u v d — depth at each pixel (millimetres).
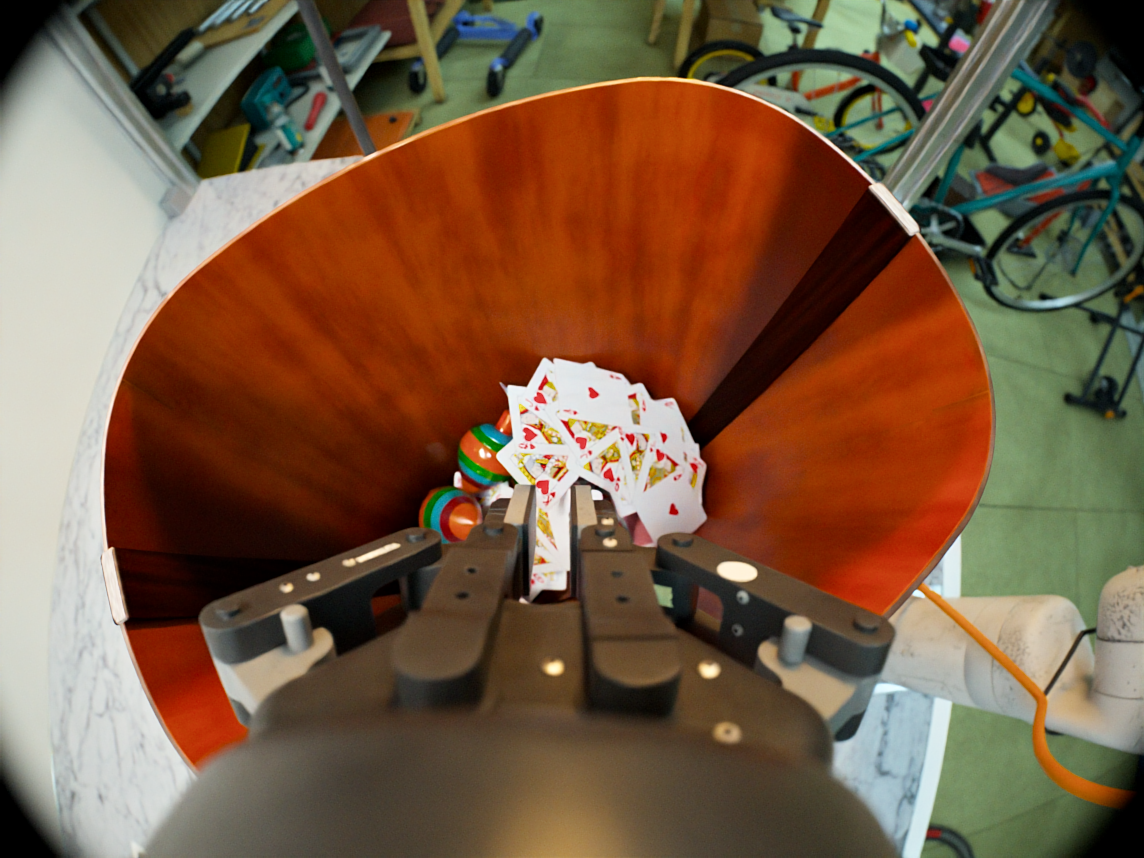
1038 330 1421
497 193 188
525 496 142
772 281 224
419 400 292
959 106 330
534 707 57
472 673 54
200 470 165
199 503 160
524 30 1755
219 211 570
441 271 214
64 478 437
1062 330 1426
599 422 329
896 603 101
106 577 102
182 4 773
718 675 63
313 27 335
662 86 159
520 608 82
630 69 1816
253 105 1061
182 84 732
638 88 160
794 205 182
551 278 254
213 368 165
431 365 271
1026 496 1223
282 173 584
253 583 172
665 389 394
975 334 123
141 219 519
